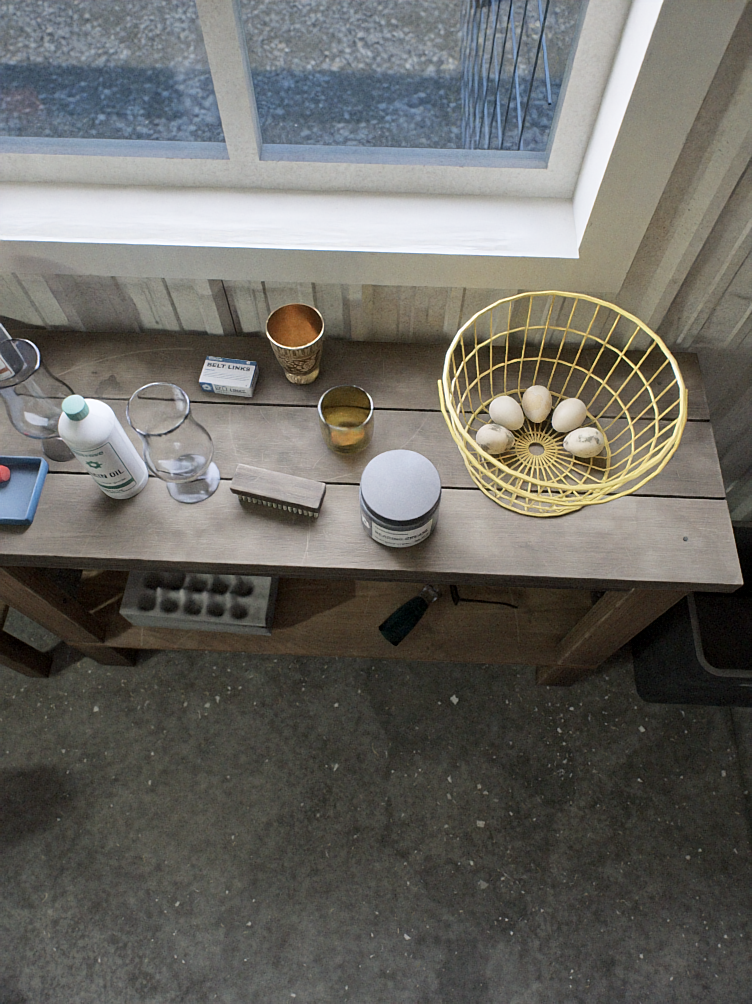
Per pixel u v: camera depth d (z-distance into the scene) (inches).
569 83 32.75
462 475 39.82
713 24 26.57
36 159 37.81
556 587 41.19
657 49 27.49
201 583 57.35
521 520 38.55
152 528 38.37
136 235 37.19
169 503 39.06
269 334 39.78
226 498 39.19
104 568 41.80
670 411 41.74
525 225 37.53
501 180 37.67
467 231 37.34
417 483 35.58
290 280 39.79
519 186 37.96
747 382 47.04
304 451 40.55
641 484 32.79
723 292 40.22
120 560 37.82
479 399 42.15
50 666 66.14
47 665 65.54
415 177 37.75
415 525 35.35
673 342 44.51
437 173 37.46
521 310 42.50
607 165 32.17
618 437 40.93
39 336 44.37
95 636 56.82
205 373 41.84
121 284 42.05
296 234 37.27
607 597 45.45
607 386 39.69
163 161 37.56
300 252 37.85
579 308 42.12
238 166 37.63
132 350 43.85
